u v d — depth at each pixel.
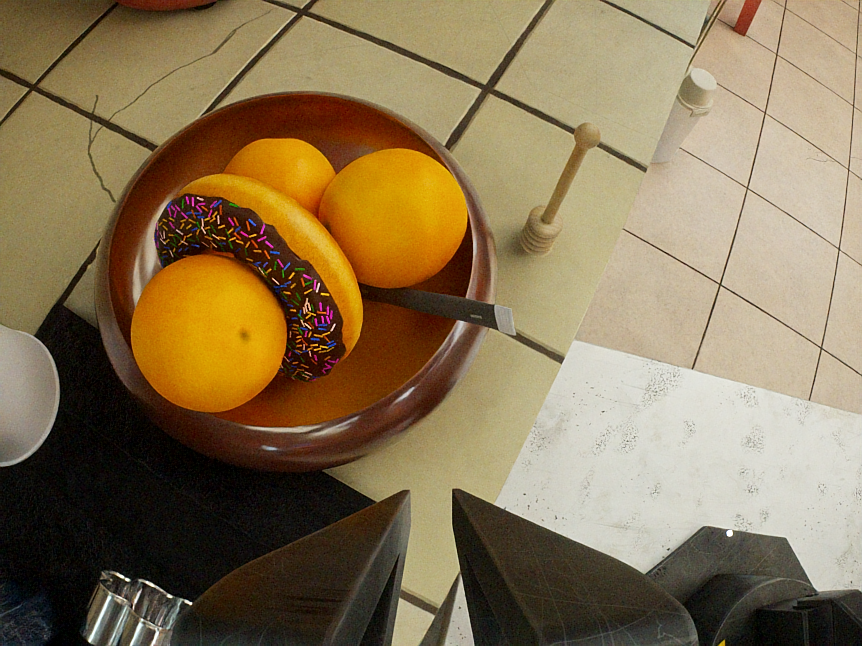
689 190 1.499
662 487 0.485
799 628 0.324
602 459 0.489
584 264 0.368
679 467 0.492
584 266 0.367
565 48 0.429
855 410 1.339
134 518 0.289
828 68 1.778
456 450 0.323
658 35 0.448
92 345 0.317
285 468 0.264
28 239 0.339
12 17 0.403
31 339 0.306
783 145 1.604
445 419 0.328
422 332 0.321
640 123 0.411
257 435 0.252
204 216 0.233
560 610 0.072
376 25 0.419
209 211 0.231
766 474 0.496
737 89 1.659
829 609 0.323
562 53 0.427
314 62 0.402
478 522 0.112
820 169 1.594
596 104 0.413
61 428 0.300
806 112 1.673
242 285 0.229
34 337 0.312
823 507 0.490
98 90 0.381
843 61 1.810
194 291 0.219
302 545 0.097
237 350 0.223
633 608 0.070
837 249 1.500
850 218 1.546
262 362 0.232
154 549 0.285
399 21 0.423
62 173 0.357
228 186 0.234
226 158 0.339
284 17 0.416
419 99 0.398
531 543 0.098
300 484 0.305
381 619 0.109
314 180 0.285
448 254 0.283
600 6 0.452
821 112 1.686
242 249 0.236
